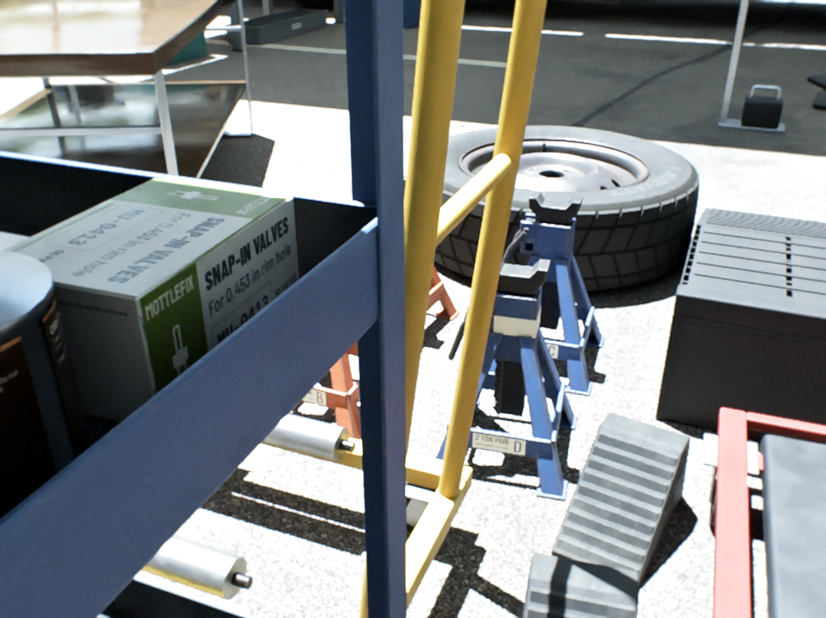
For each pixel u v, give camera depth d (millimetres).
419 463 879
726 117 2613
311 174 2136
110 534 232
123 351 297
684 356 1070
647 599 837
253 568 875
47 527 208
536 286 939
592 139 1793
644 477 890
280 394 316
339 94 3021
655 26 4687
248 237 349
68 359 274
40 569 208
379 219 375
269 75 3347
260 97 2972
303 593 844
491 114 2742
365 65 372
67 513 214
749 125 2563
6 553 196
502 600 836
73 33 1428
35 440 254
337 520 943
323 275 334
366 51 369
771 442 929
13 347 240
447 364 1261
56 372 261
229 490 991
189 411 259
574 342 1179
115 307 289
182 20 1586
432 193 462
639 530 867
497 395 1030
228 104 2159
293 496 981
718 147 2379
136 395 306
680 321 1050
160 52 1315
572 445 1074
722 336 1037
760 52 3884
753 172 2160
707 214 1620
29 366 247
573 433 1098
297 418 885
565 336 1182
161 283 295
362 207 401
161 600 625
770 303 1007
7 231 501
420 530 786
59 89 2327
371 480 488
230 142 2418
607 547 868
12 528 196
